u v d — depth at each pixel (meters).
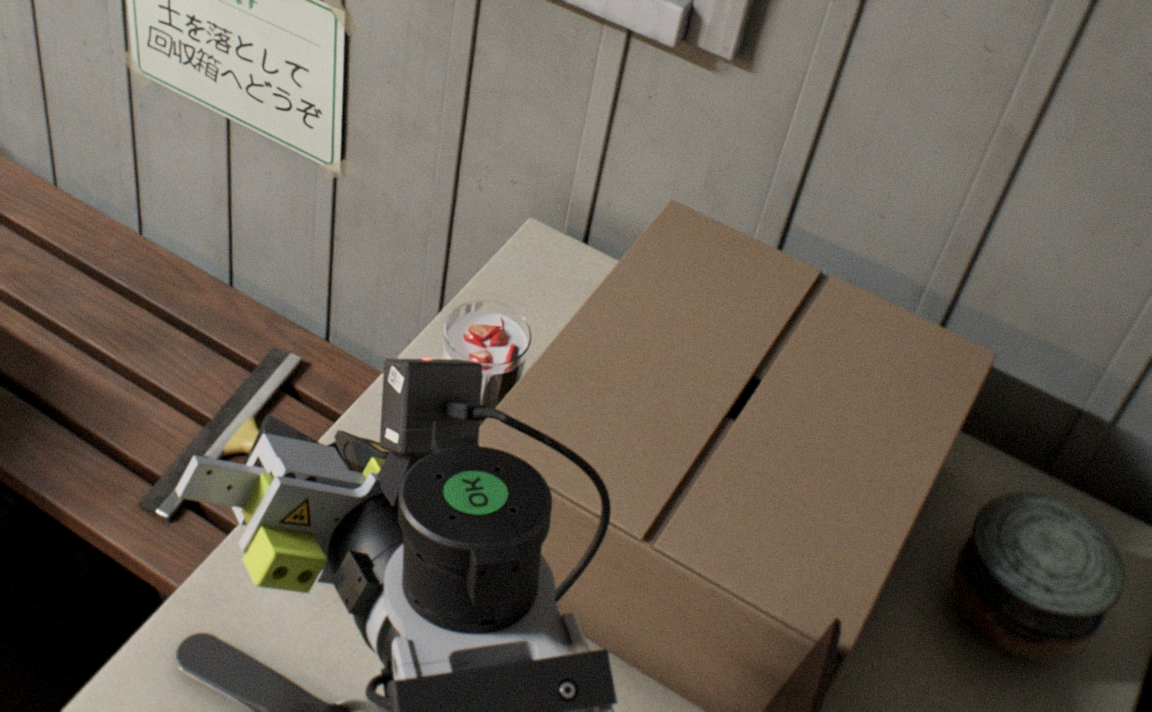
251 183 1.655
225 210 1.706
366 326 1.678
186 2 1.538
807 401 1.039
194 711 0.970
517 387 1.026
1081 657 1.058
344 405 1.575
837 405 1.039
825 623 0.902
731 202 1.268
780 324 1.095
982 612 1.027
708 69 1.205
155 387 1.580
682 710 1.000
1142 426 1.152
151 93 1.671
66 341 1.612
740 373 1.054
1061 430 1.199
